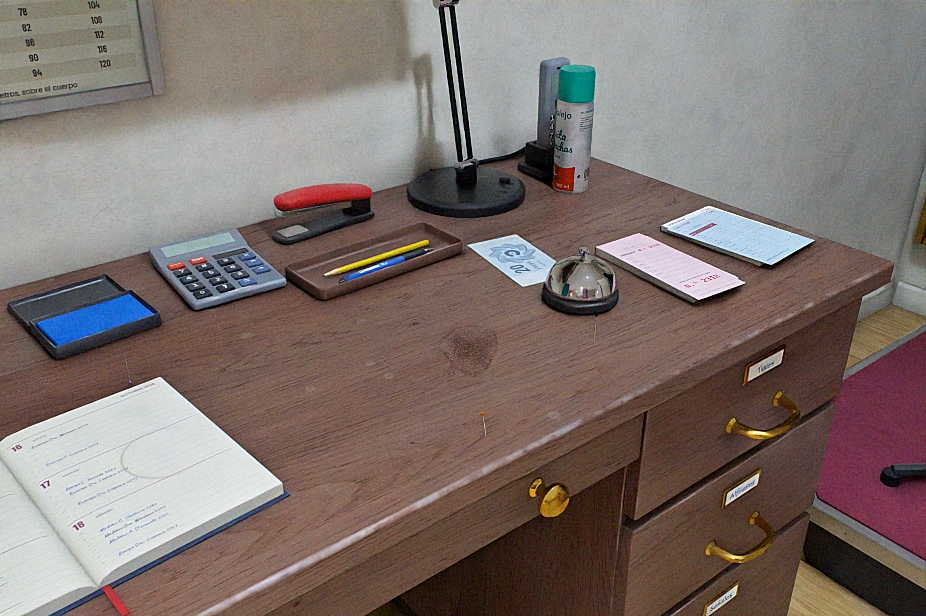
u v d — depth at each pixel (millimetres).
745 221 1183
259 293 1017
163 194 1108
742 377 1005
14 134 977
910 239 2532
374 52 1221
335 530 675
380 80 1244
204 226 1159
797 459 1188
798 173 2043
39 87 969
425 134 1329
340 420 799
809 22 1845
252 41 1106
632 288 1030
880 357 2059
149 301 999
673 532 1041
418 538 750
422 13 1247
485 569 1264
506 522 822
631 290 1025
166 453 736
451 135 1361
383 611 1591
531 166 1359
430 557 770
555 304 979
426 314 974
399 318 966
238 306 989
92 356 896
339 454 756
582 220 1208
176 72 1062
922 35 2160
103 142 1039
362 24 1194
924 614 1533
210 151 1126
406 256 1074
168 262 1055
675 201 1270
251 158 1165
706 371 905
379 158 1293
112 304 963
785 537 1264
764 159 1933
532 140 1473
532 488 823
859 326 2504
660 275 1033
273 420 799
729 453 1056
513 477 765
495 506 802
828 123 2043
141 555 635
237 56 1102
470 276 1057
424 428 789
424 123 1320
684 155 1749
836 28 1916
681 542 1064
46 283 1038
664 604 1098
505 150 1443
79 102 992
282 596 642
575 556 1079
